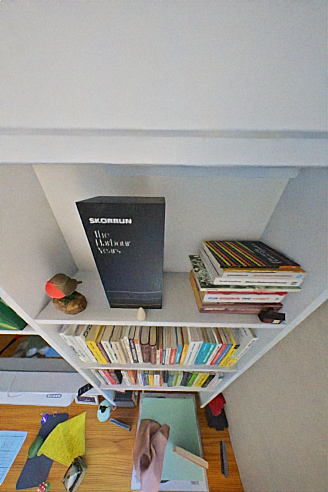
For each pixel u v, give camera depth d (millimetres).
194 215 353
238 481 689
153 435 748
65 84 91
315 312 377
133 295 303
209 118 99
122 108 97
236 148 124
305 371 400
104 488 669
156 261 247
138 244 227
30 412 883
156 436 731
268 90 91
